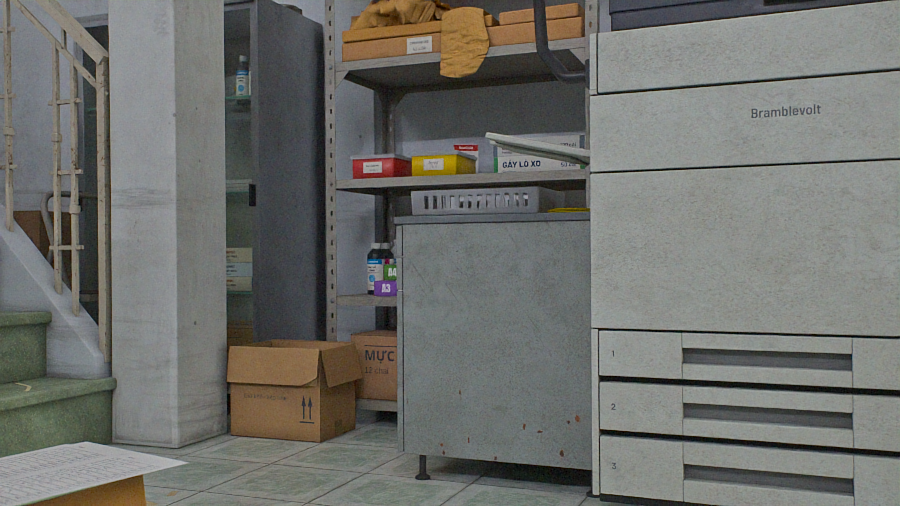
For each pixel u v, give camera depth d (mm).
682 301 1717
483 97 3324
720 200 1689
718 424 1693
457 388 2187
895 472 1580
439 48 2856
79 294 2939
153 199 2668
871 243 1592
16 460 1639
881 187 1586
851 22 1603
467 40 2803
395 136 3465
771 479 1680
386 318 3419
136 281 2693
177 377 2641
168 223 2647
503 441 2142
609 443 1772
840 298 1611
